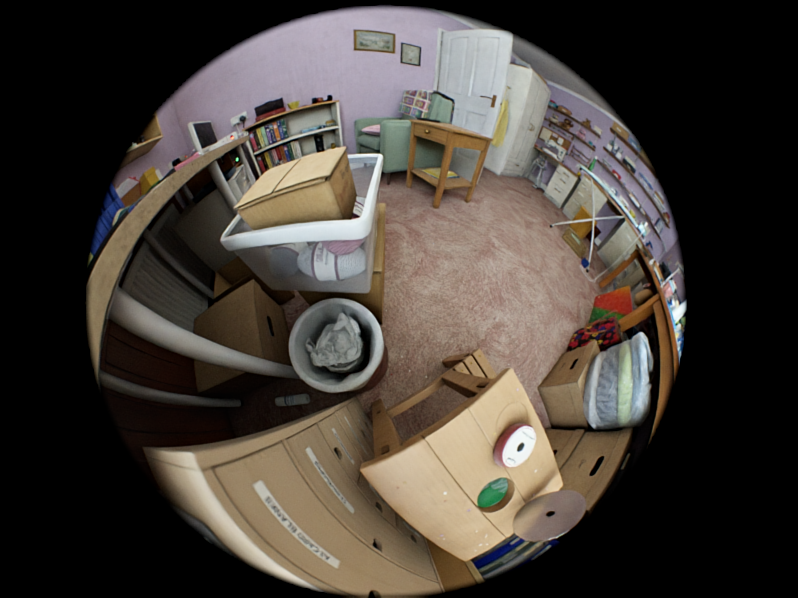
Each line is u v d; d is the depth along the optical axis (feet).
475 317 2.448
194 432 0.761
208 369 1.174
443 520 0.268
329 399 1.919
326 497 0.304
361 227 0.638
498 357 2.154
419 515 0.298
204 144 1.038
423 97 2.201
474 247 3.129
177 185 0.265
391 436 0.691
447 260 2.938
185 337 0.415
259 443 0.272
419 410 1.874
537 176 6.096
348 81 1.903
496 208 3.993
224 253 1.828
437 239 3.180
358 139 3.634
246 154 2.566
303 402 1.778
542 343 2.208
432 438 0.481
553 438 1.161
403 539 0.266
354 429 1.112
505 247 3.203
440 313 2.477
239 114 1.314
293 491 0.228
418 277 2.757
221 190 1.069
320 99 2.055
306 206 0.577
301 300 2.550
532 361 2.082
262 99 1.346
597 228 3.720
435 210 3.660
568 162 3.494
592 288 2.849
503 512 0.222
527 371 2.016
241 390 1.640
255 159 2.599
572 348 1.918
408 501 0.344
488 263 2.951
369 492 0.542
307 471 0.354
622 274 2.520
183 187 1.129
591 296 2.706
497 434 0.461
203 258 1.599
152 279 0.752
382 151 3.172
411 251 3.011
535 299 2.610
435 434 0.488
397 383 2.038
